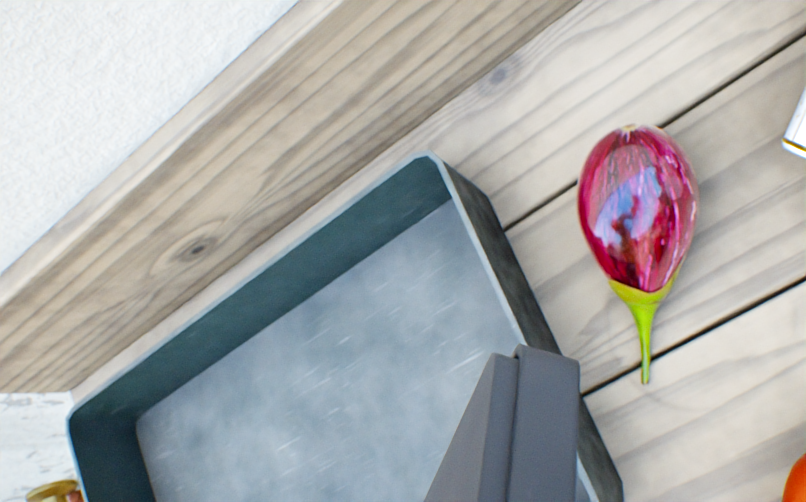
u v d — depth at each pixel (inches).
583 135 21.36
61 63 18.78
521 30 21.71
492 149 22.69
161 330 28.91
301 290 25.00
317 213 25.68
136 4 18.08
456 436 3.71
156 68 19.94
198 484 27.34
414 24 20.05
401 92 22.23
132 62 19.50
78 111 20.28
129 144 21.99
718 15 19.80
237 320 25.50
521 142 22.25
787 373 18.54
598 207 18.47
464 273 22.72
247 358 26.58
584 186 18.75
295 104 21.10
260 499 25.94
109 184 22.10
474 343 22.43
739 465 18.94
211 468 27.09
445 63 21.80
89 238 23.04
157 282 26.43
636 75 20.74
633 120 20.71
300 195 24.92
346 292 24.73
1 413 33.46
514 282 20.89
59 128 20.56
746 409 18.93
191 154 21.39
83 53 18.75
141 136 21.88
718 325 19.82
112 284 25.58
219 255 26.32
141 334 29.17
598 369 20.77
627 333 20.45
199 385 27.59
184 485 27.66
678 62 20.22
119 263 24.68
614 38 21.09
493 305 22.21
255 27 19.91
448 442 22.65
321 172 24.24
